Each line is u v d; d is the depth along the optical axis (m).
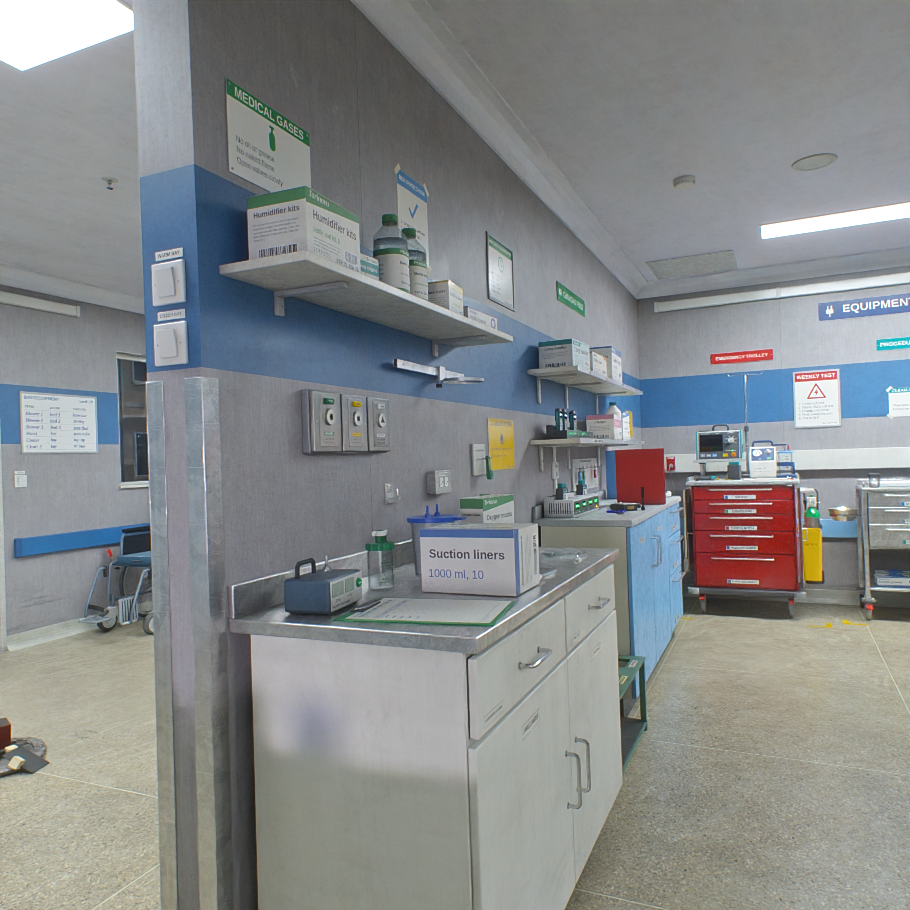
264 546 1.621
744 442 5.771
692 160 3.509
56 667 4.452
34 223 4.094
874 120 3.159
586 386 4.090
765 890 1.974
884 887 1.976
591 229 4.433
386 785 1.363
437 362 2.480
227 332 1.535
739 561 5.137
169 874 1.508
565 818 1.778
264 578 1.594
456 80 2.616
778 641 4.477
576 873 1.850
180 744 1.496
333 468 1.881
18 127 2.959
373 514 2.058
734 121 3.112
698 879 2.031
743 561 5.126
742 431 5.776
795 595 4.968
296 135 1.777
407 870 1.347
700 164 3.561
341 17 1.991
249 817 1.551
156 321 1.511
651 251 5.067
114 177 3.484
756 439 5.734
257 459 1.609
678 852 2.169
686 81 2.761
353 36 2.046
